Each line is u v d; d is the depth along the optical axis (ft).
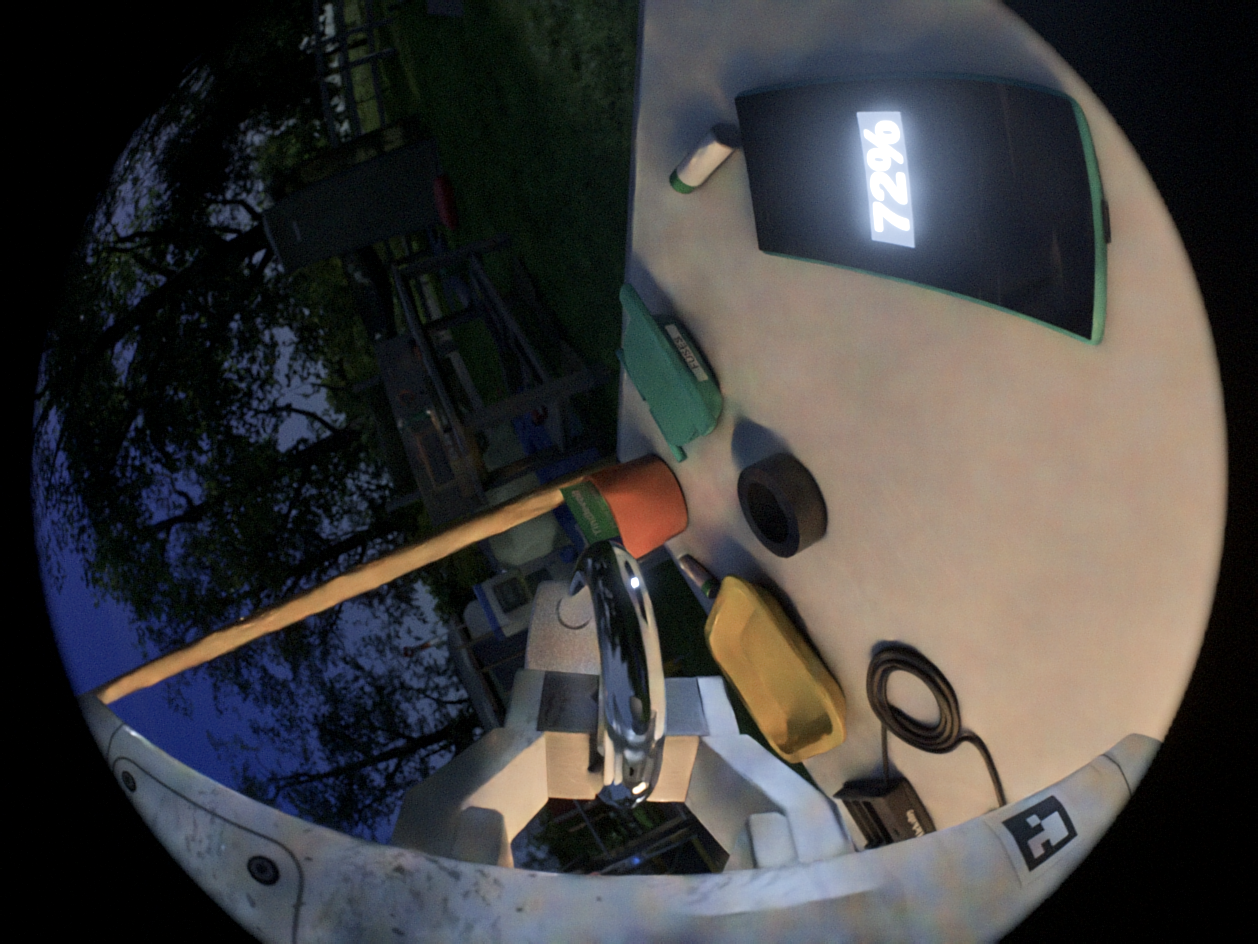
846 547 0.858
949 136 0.360
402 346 10.980
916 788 0.863
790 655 1.034
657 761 0.196
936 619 0.698
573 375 8.232
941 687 0.706
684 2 0.584
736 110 0.595
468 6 6.895
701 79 0.664
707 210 0.823
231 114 19.827
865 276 0.595
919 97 0.361
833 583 0.933
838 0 0.383
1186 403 0.244
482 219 11.970
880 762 0.972
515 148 7.908
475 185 10.930
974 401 0.518
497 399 21.162
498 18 6.175
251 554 35.058
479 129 9.208
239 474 29.067
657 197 0.937
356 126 17.064
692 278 0.960
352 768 40.454
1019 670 0.553
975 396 0.514
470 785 0.202
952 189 0.391
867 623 0.873
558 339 9.788
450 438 8.396
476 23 6.920
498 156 8.891
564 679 0.287
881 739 0.915
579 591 0.290
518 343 8.985
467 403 25.562
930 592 0.695
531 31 5.425
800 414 0.840
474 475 8.301
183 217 20.324
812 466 0.865
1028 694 0.541
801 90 0.485
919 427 0.615
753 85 0.586
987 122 0.312
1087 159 0.234
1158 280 0.234
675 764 0.258
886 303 0.584
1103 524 0.389
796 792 0.208
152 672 1.475
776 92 0.519
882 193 0.470
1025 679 0.544
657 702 0.195
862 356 0.661
